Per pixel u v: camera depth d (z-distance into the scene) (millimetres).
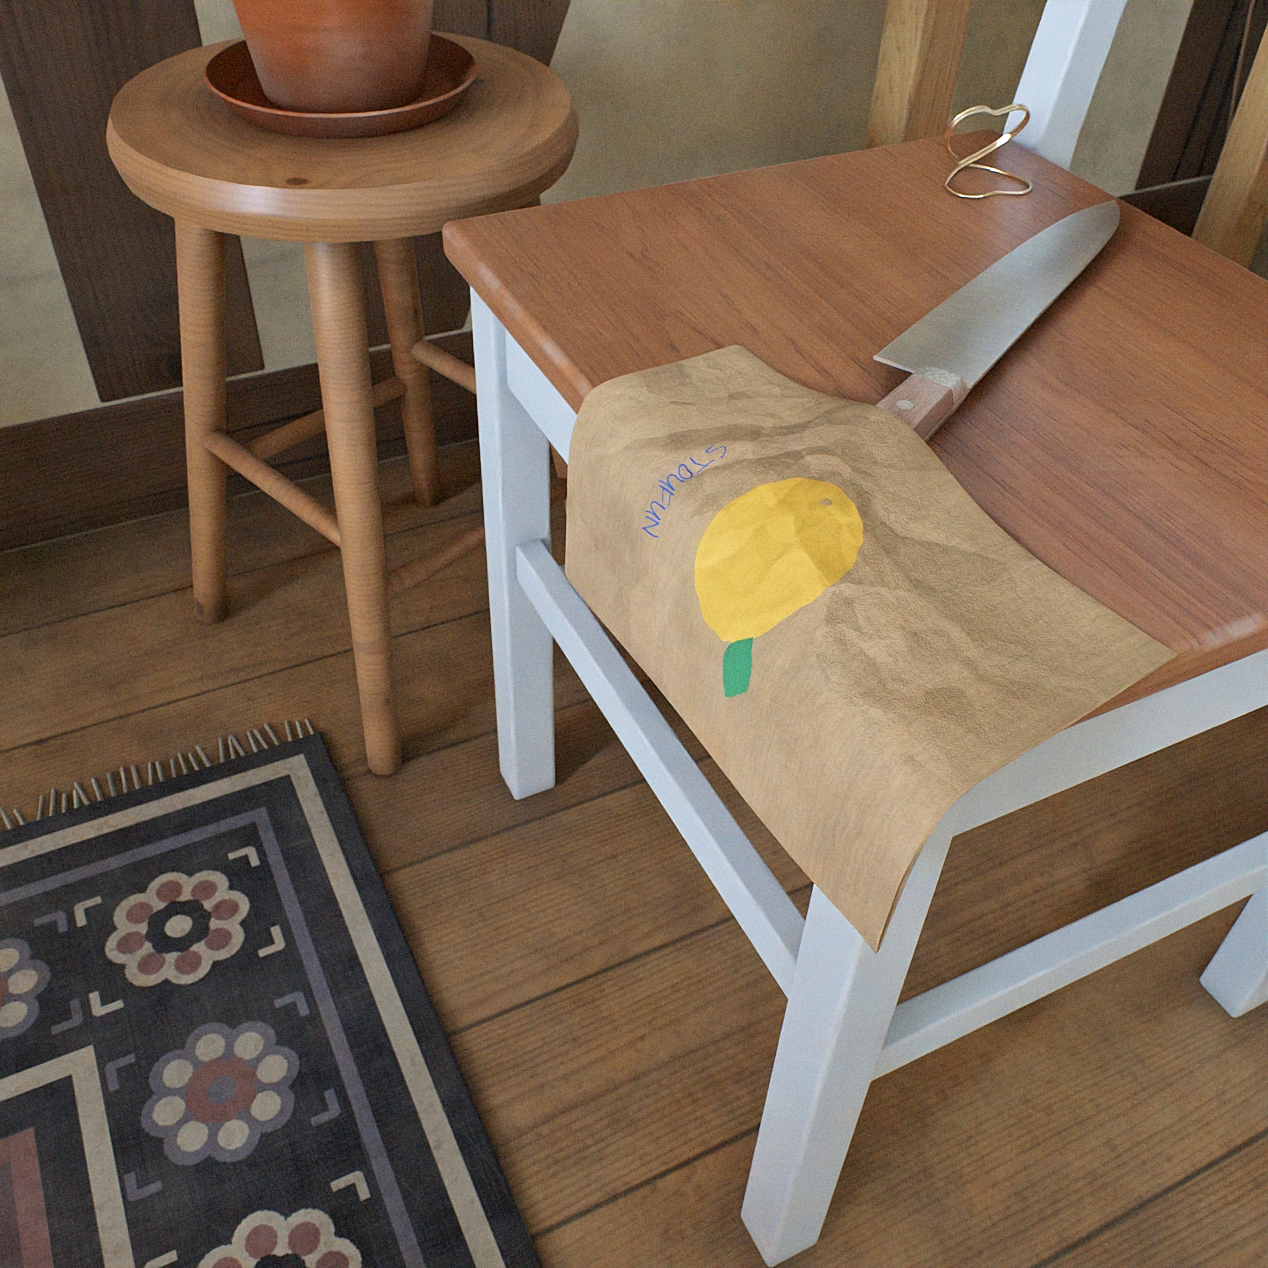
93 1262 682
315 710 1006
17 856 881
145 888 865
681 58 1136
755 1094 775
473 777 959
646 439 508
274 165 705
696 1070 785
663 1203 723
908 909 475
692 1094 773
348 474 811
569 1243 705
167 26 930
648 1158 742
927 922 874
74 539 1158
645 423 515
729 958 847
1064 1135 762
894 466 472
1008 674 412
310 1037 786
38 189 960
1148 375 564
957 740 388
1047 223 682
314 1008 801
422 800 940
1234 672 491
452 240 651
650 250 642
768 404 523
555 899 878
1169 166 1515
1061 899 892
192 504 989
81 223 990
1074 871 911
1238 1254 712
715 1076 783
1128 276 638
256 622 1081
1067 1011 825
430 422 1130
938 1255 707
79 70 922
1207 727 513
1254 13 1420
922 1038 596
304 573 1132
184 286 859
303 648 1059
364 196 687
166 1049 776
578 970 836
